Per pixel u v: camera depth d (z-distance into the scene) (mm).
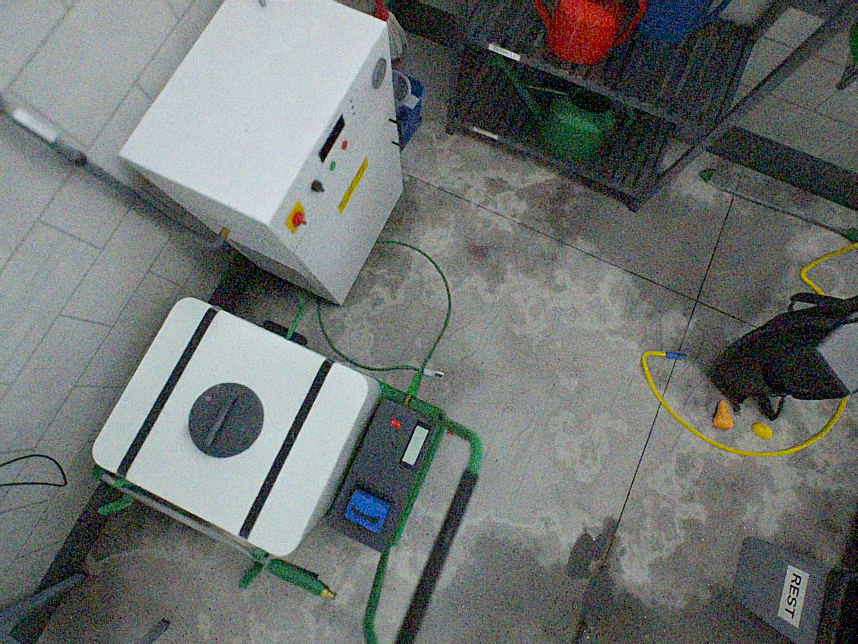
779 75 1187
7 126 840
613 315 1936
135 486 1213
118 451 1180
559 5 1366
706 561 1722
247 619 1684
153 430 1190
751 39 1527
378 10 1802
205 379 1217
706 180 2055
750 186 2068
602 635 1668
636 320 1931
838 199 2021
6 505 1243
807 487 1779
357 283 1972
